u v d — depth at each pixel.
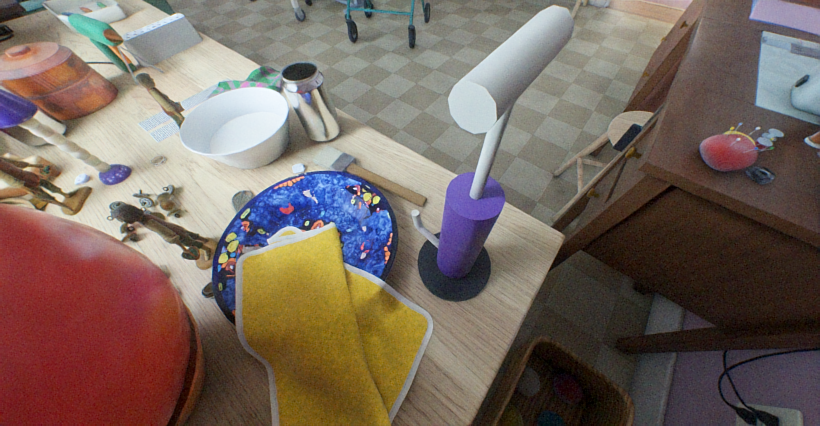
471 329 0.304
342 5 2.592
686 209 0.474
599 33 2.236
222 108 0.457
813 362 0.513
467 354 0.290
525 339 0.960
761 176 0.399
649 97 1.286
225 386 0.275
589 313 1.007
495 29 2.290
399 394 0.265
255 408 0.265
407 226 0.379
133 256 0.186
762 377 0.574
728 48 0.627
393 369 0.273
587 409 0.831
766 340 0.535
